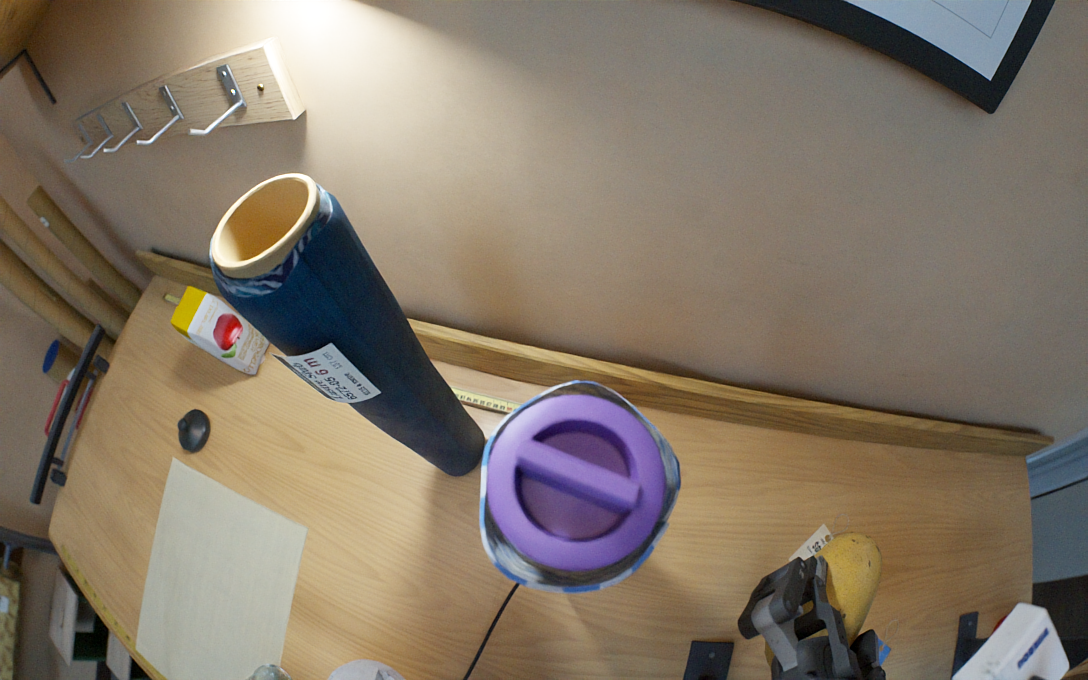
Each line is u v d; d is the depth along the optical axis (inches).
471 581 16.99
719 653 14.55
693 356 18.94
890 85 6.30
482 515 5.51
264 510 17.88
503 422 6.07
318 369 7.21
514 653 15.07
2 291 16.99
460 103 10.06
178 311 15.80
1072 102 3.48
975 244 8.51
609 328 18.53
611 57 8.13
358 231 16.40
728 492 19.32
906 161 7.65
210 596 14.35
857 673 3.77
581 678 14.38
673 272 14.16
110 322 27.25
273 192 6.39
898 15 4.58
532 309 18.67
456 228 14.85
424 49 8.69
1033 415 15.08
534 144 10.85
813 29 6.09
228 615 14.00
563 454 4.73
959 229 8.42
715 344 17.56
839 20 5.29
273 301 5.69
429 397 11.71
